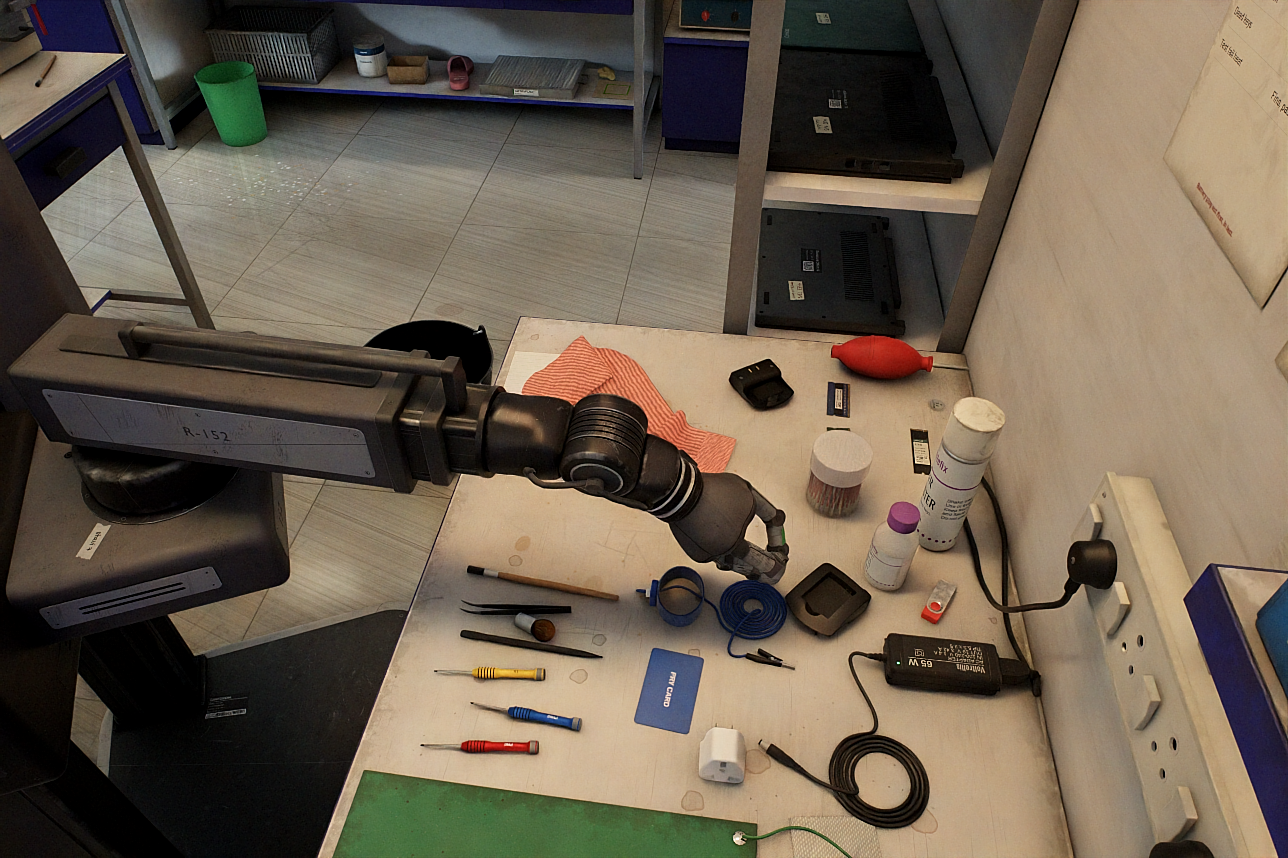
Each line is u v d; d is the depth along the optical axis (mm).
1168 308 672
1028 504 933
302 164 3234
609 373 1173
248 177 3162
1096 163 835
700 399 1158
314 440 751
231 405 740
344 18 3525
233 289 2650
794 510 1019
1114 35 817
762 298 1352
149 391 747
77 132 1870
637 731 819
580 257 2780
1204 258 626
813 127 1173
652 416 1127
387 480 774
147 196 2140
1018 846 743
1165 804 547
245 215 2967
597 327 1271
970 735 817
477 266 2743
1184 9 685
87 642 1208
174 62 3347
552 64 3428
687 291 2646
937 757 801
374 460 758
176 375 758
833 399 1158
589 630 900
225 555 831
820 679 859
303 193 3076
